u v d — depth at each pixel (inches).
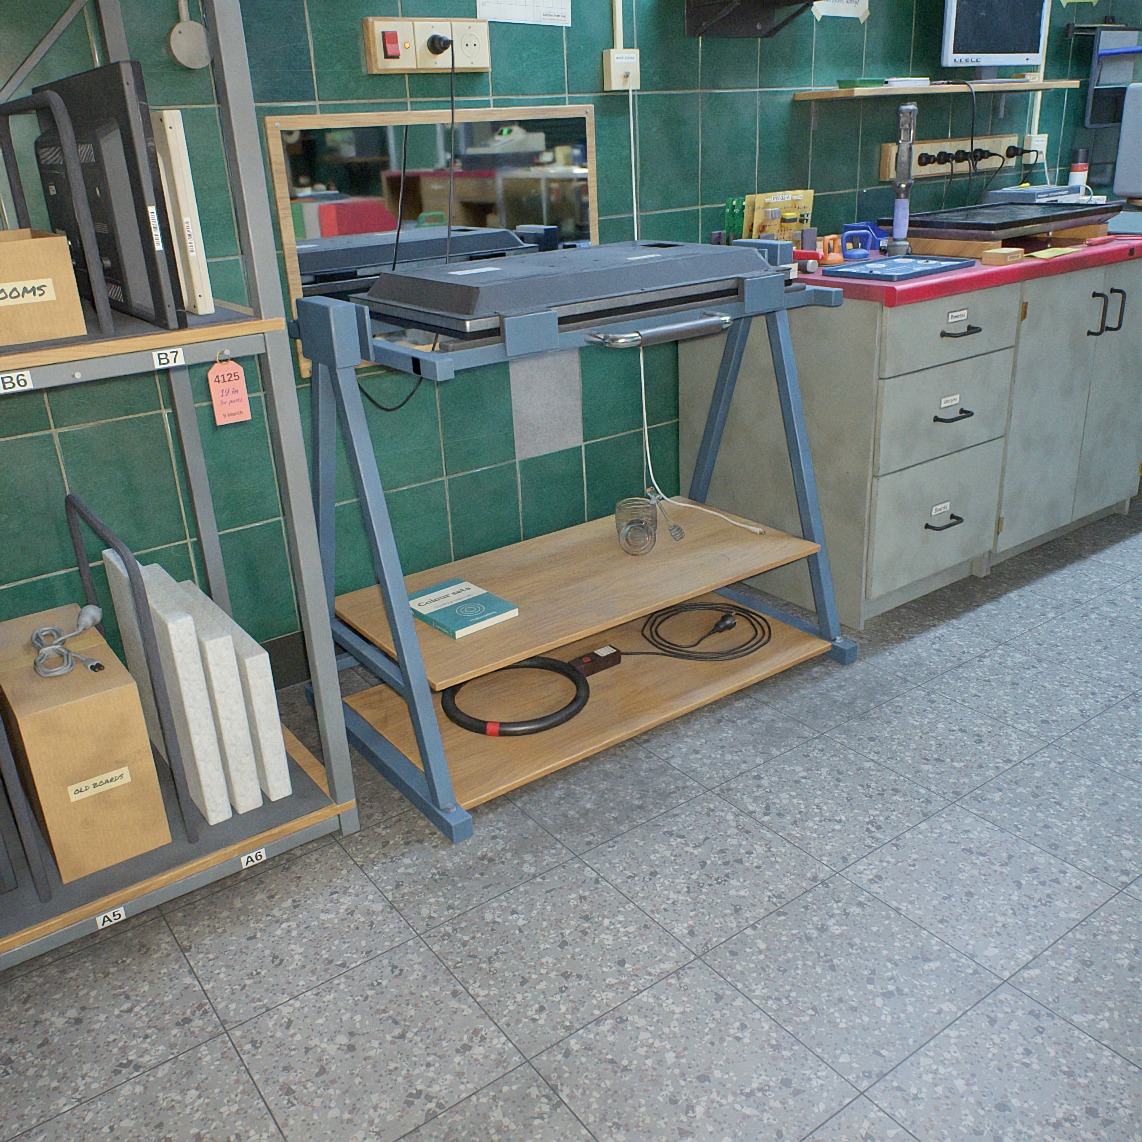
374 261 87.08
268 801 72.72
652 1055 54.61
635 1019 56.87
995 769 76.76
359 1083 53.89
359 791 78.16
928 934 61.67
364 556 94.77
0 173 70.57
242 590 88.87
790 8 105.70
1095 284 103.99
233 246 80.66
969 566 108.52
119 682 64.58
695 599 103.06
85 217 54.92
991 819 71.37
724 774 77.87
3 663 67.79
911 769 77.28
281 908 66.57
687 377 108.82
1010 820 71.17
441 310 68.58
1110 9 136.36
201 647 67.57
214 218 79.29
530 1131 50.80
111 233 57.08
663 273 74.32
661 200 103.00
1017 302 97.32
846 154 115.89
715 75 102.61
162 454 81.89
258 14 77.13
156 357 56.99
